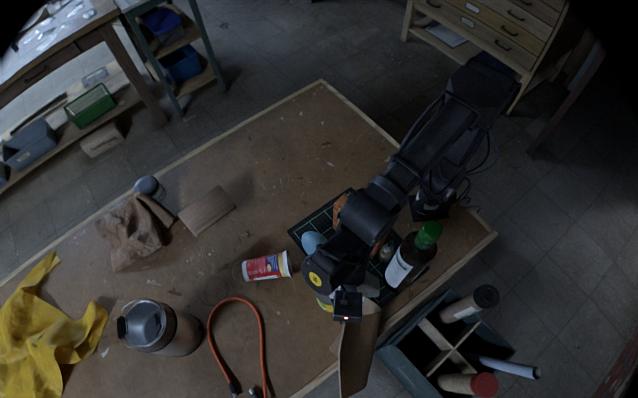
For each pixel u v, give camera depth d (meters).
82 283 0.778
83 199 1.823
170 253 0.797
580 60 1.767
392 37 2.259
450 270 0.733
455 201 0.787
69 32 1.255
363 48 2.218
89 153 1.914
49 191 1.874
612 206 1.584
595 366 1.261
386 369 1.343
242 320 0.716
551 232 1.547
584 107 1.898
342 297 0.443
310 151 0.902
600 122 1.840
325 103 0.976
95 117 1.802
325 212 0.815
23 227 1.775
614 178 1.658
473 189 1.679
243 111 2.020
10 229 1.778
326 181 0.857
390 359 1.156
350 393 0.583
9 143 1.658
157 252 0.801
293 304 0.724
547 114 1.879
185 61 1.840
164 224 0.822
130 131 2.026
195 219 0.770
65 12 1.369
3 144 1.636
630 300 1.362
